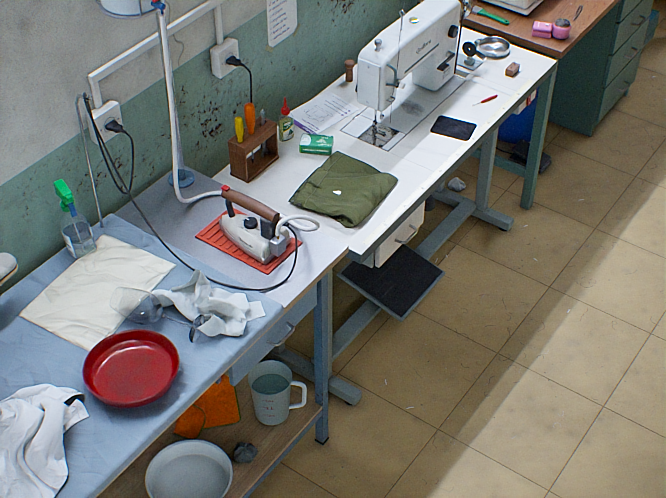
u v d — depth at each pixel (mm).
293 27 3224
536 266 3826
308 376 3386
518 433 3258
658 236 3952
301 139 3088
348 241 2802
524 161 4260
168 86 2463
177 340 2412
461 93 3331
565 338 3559
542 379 3423
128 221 2742
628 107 4589
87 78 2540
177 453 2937
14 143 2422
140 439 2201
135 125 2770
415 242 3921
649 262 3844
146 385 2299
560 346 3532
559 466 3166
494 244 3915
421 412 3319
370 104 3054
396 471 3150
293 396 3112
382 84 2991
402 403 3346
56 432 2121
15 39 2294
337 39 3483
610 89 4313
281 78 3288
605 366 3465
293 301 2535
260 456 2950
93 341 2404
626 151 4349
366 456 3191
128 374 2323
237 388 3134
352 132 3170
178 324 2449
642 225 3999
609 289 3737
